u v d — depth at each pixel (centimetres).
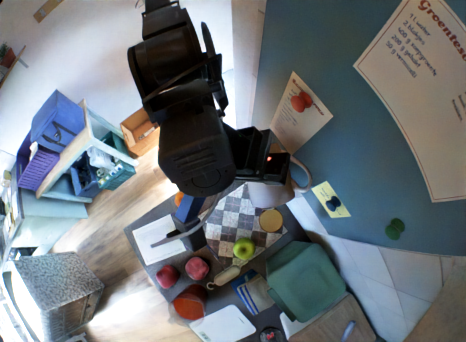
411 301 14.7
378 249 21.7
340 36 10.3
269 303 52.4
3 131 42.8
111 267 134.6
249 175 22.6
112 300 124.7
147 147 157.1
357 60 10.5
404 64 6.9
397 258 17.3
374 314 32.2
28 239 73.2
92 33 62.3
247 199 62.0
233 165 15.3
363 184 18.7
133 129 165.9
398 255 17.0
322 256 39.2
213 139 11.7
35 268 63.1
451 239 7.0
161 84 13.6
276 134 34.5
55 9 27.0
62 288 76.0
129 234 59.0
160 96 16.2
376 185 16.5
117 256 137.9
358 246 28.0
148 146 156.8
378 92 10.6
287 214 61.1
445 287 5.9
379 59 8.6
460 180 5.7
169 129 13.3
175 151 11.5
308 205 42.4
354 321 34.3
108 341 106.3
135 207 150.0
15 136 57.5
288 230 59.7
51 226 100.7
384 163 13.9
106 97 114.9
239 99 44.7
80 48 64.3
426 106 7.0
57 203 108.0
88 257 135.4
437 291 8.6
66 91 80.0
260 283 53.5
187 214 19.5
